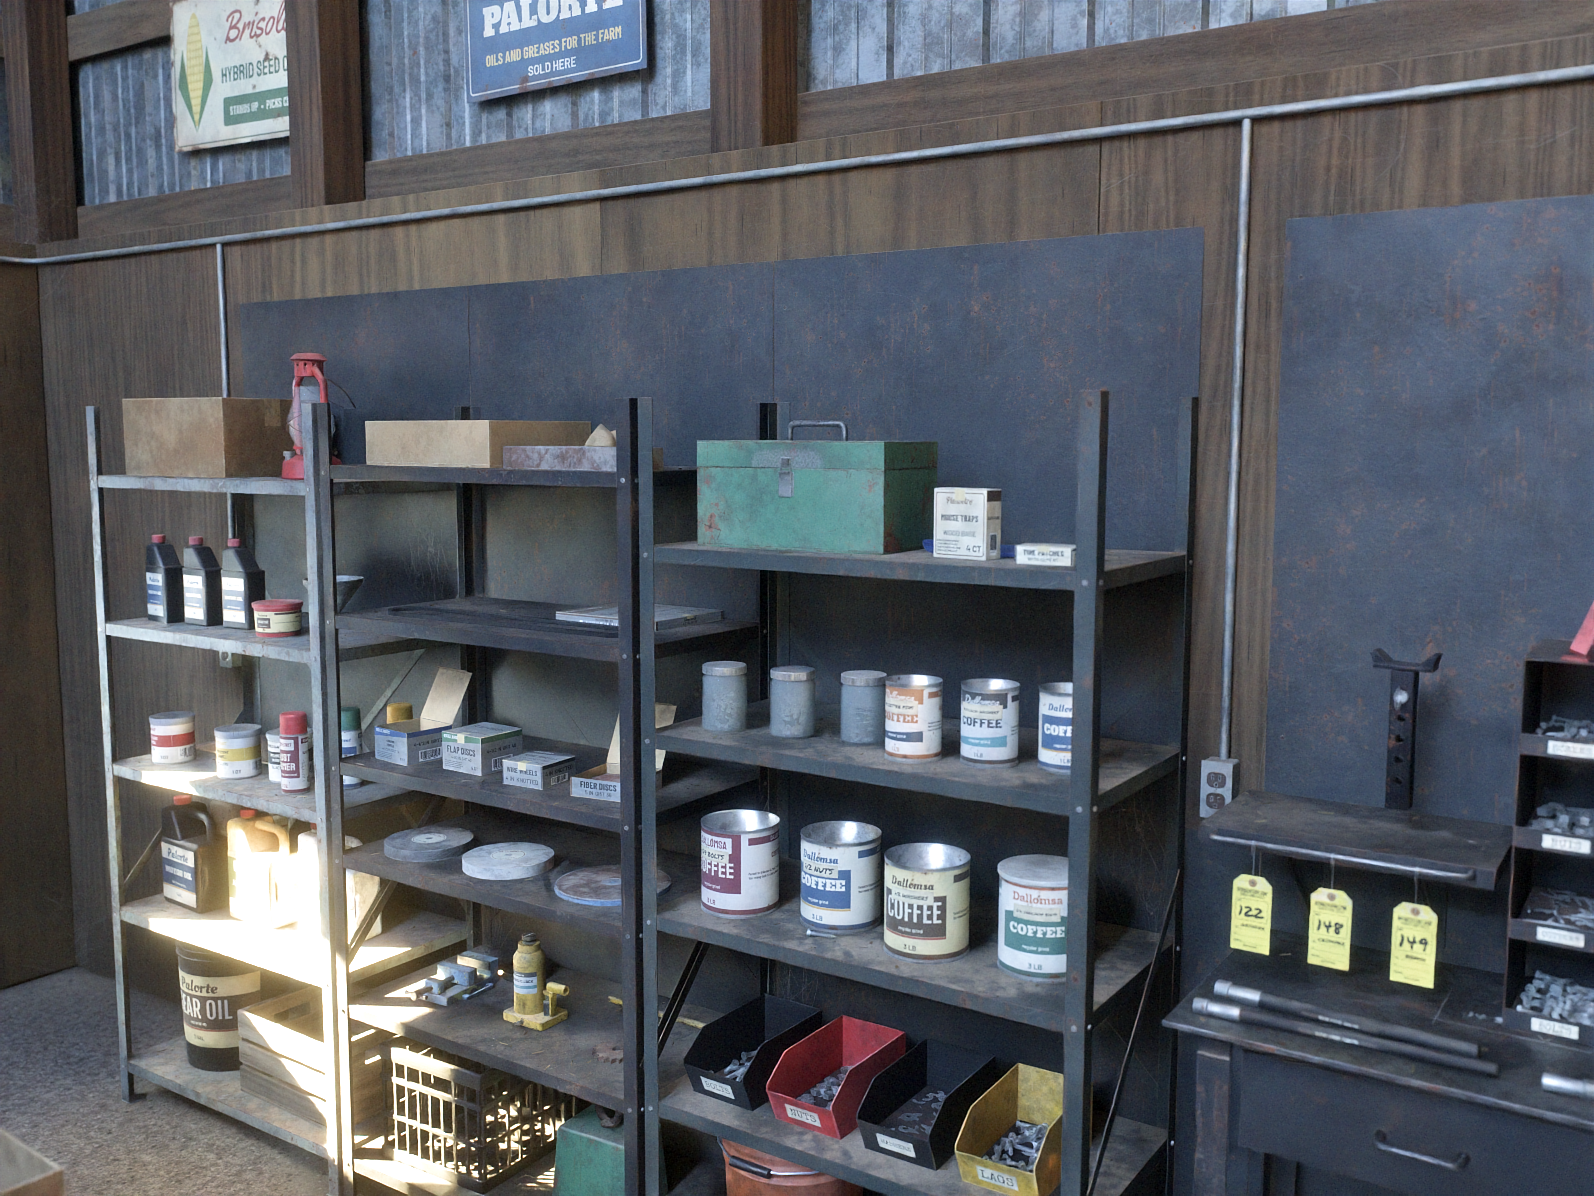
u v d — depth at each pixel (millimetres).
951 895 2498
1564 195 2191
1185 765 2600
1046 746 2413
